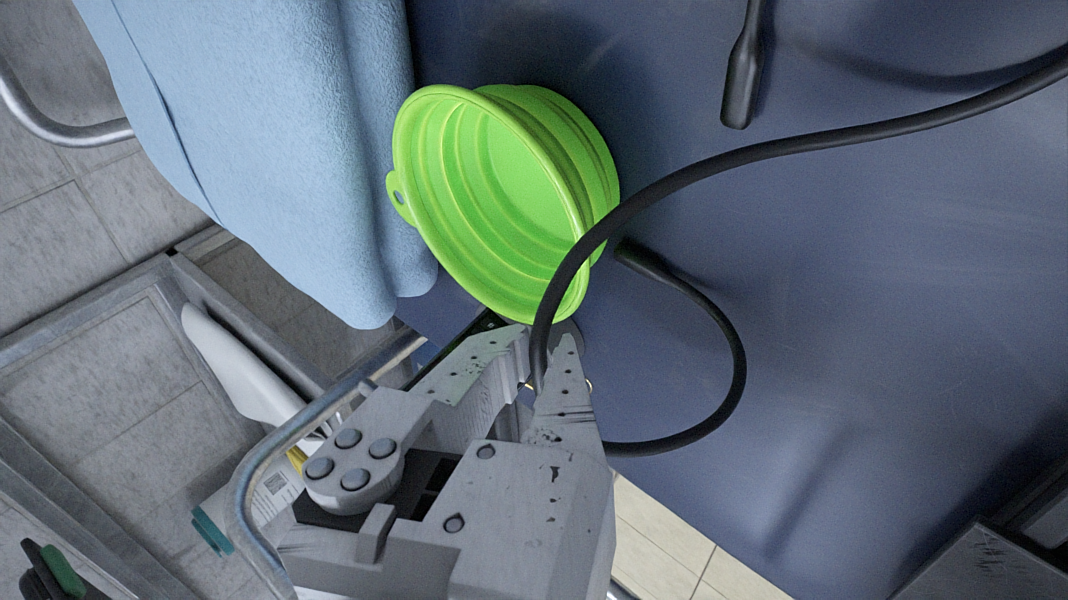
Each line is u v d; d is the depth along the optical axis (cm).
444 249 36.3
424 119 31.7
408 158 33.6
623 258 32.8
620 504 235.0
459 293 48.8
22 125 67.7
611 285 36.1
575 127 28.5
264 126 34.2
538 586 11.5
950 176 21.0
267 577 48.5
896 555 33.2
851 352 27.8
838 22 20.6
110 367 93.9
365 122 36.0
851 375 28.5
